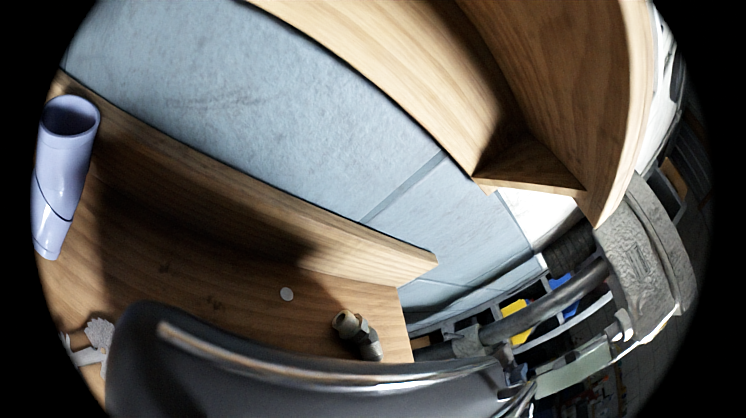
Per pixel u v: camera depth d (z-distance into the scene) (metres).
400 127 0.160
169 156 0.105
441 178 0.209
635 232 0.225
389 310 0.300
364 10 0.078
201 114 0.115
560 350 0.967
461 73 0.111
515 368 0.399
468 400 0.074
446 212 0.254
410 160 0.186
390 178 0.198
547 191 0.131
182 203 0.137
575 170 0.101
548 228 0.395
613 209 0.091
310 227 0.189
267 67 0.107
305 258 0.228
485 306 0.911
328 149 0.164
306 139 0.153
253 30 0.086
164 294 0.108
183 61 0.081
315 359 0.059
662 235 0.137
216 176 0.133
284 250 0.210
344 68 0.120
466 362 0.106
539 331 1.457
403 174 0.197
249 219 0.167
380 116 0.151
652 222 0.175
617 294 0.248
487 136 0.151
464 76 0.113
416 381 0.061
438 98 0.123
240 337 0.050
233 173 0.147
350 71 0.122
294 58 0.108
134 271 0.092
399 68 0.106
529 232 0.375
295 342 0.176
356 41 0.091
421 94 0.120
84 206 0.058
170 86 0.089
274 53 0.102
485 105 0.130
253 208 0.159
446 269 0.403
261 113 0.130
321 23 0.080
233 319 0.147
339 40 0.089
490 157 0.169
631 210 0.249
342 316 0.220
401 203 0.227
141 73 0.068
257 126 0.136
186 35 0.069
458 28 0.089
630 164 0.050
